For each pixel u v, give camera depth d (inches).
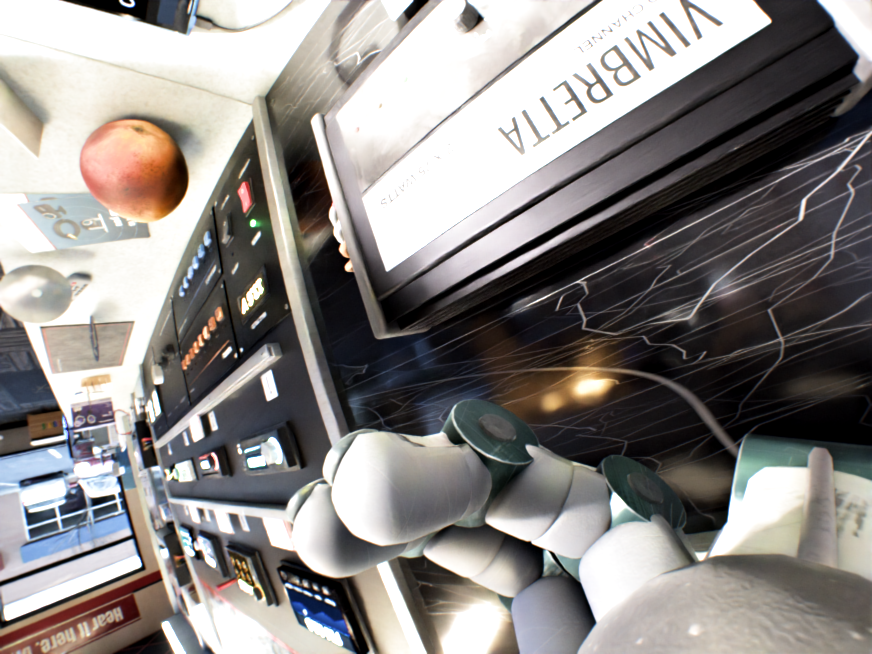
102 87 12.04
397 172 7.94
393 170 8.02
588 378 7.66
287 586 17.39
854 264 4.40
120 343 37.00
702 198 5.95
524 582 2.03
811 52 3.34
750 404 5.57
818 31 3.18
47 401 139.36
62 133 12.86
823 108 3.75
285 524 16.54
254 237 17.01
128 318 32.65
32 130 11.18
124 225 20.48
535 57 5.70
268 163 15.34
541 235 6.22
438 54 7.04
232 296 19.21
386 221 8.23
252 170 17.13
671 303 6.48
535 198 6.07
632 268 6.95
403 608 11.42
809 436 4.90
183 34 11.45
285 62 15.20
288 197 15.04
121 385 52.59
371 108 8.42
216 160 19.39
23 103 10.68
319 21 13.46
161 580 170.16
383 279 8.47
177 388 30.49
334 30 12.77
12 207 14.65
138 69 12.16
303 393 15.02
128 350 40.28
